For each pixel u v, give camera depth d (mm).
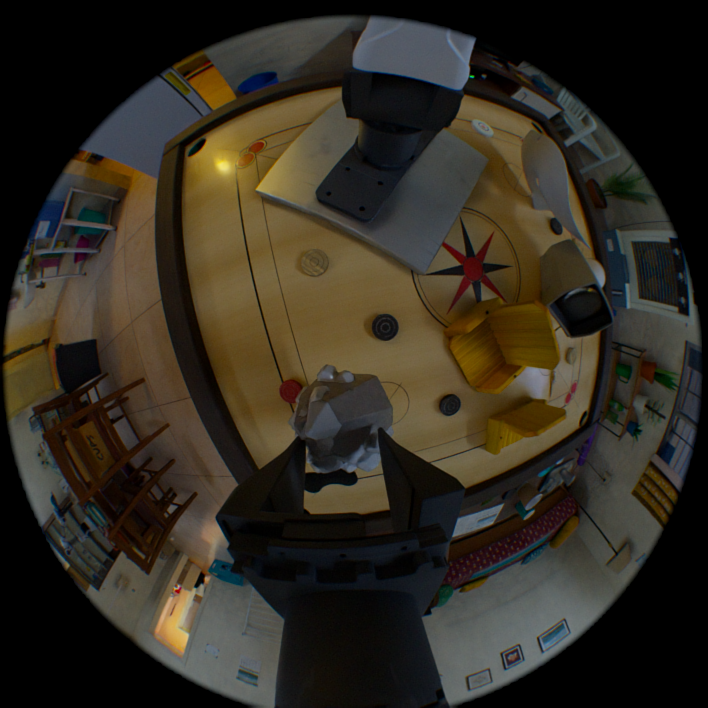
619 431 765
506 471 309
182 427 1054
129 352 906
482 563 1051
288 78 325
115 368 938
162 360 925
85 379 741
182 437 1079
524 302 160
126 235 662
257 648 644
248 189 182
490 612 783
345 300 227
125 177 423
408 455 102
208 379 237
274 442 281
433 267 215
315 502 318
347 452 137
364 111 68
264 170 174
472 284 219
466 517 694
